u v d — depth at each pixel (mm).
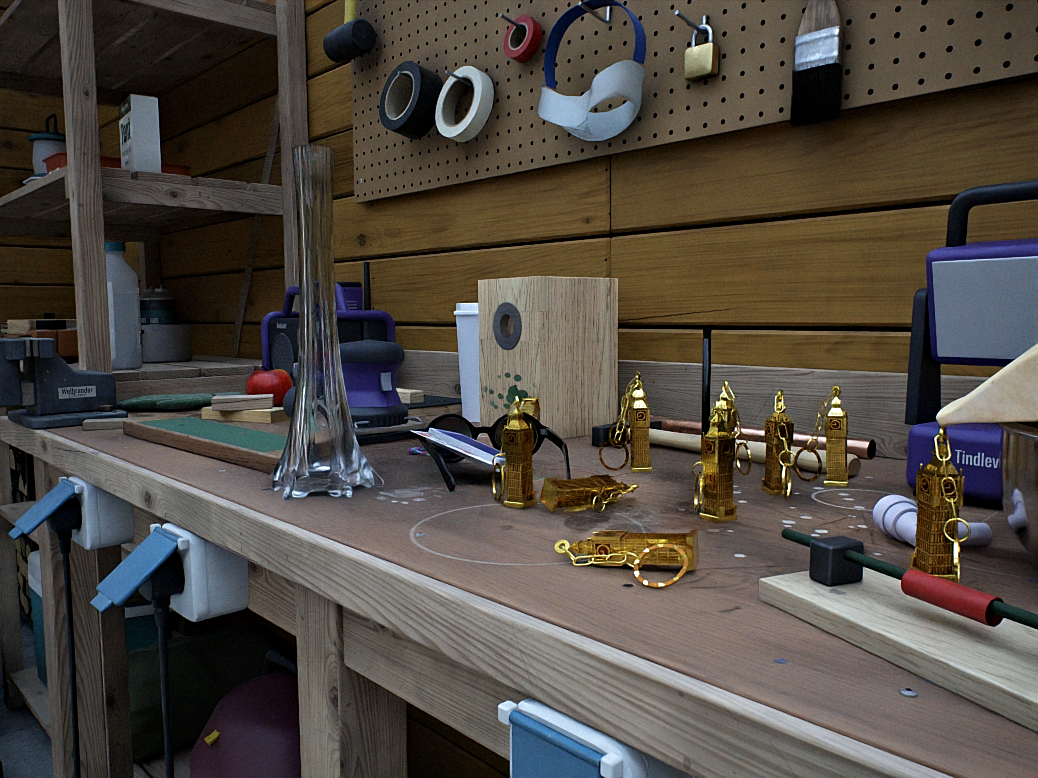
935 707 324
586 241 1192
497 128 1277
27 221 2156
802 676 352
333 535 582
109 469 903
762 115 947
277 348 1544
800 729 310
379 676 613
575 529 594
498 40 1261
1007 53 761
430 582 482
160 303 2220
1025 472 451
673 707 350
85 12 1435
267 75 1860
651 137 1064
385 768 686
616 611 430
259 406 1207
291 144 1712
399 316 1547
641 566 483
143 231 2355
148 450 956
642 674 362
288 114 1706
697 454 903
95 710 1362
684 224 1068
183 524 753
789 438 693
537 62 1204
